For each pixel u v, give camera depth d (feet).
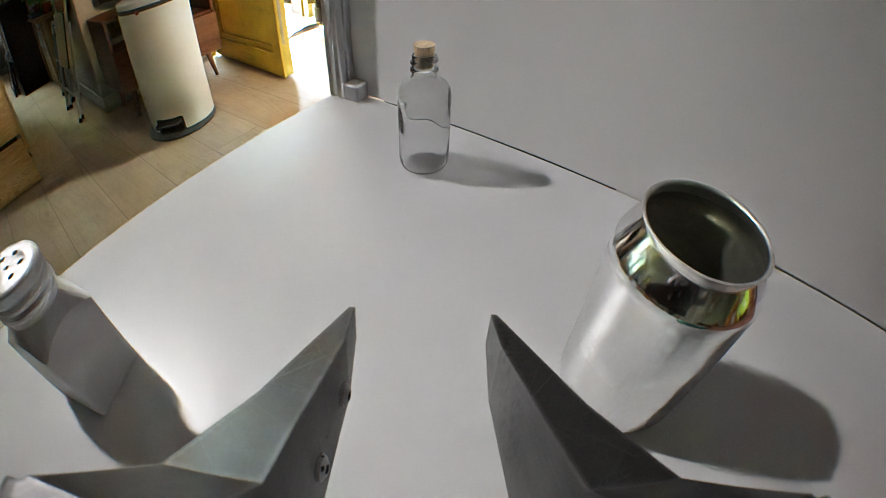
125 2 4.359
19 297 0.425
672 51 0.809
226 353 0.729
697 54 0.779
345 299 0.831
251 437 0.193
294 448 0.208
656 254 0.440
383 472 0.606
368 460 0.617
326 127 1.275
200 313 0.785
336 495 0.575
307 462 0.231
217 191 1.051
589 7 0.854
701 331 0.423
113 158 5.539
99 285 0.811
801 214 0.822
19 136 5.088
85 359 0.557
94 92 6.743
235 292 0.827
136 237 0.923
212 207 1.006
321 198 1.038
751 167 0.847
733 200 0.496
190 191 1.050
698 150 0.908
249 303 0.811
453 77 1.189
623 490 0.177
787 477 0.572
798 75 0.664
